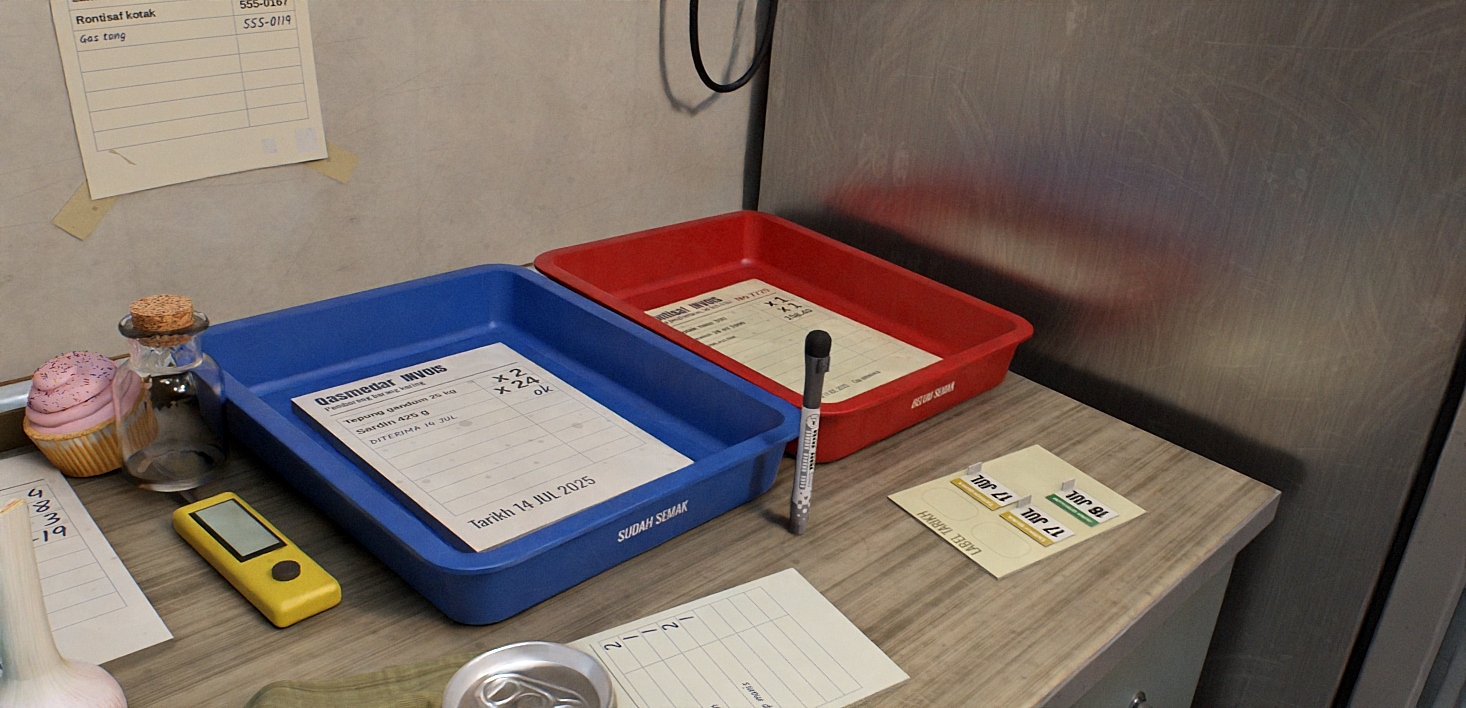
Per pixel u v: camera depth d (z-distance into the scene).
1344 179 0.759
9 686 0.426
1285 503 0.842
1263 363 0.827
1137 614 0.654
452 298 0.829
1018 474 0.774
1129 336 0.891
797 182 1.072
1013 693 0.575
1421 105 0.718
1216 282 0.834
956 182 0.958
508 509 0.636
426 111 0.841
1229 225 0.817
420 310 0.810
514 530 0.619
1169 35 0.811
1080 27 0.852
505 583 0.554
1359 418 0.792
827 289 1.008
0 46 0.621
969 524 0.709
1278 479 0.841
